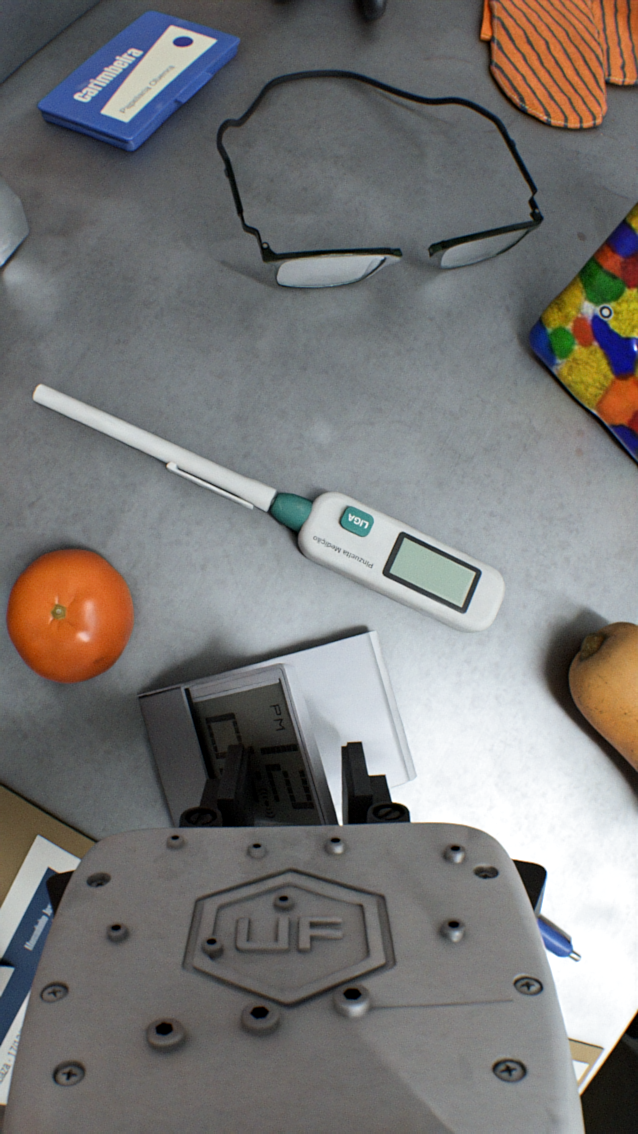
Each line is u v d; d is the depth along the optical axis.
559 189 0.352
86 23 0.351
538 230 0.345
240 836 0.151
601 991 0.278
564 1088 0.077
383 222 0.336
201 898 0.128
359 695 0.281
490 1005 0.095
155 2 0.358
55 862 0.267
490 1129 0.070
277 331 0.319
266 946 0.112
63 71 0.341
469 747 0.294
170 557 0.297
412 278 0.331
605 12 0.388
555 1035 0.088
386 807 0.190
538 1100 0.075
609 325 0.291
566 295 0.297
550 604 0.308
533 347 0.322
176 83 0.328
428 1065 0.083
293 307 0.322
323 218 0.333
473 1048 0.086
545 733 0.298
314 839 0.149
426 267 0.333
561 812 0.292
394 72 0.359
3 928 0.259
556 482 0.319
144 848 0.146
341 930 0.116
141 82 0.327
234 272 0.323
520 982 0.101
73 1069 0.083
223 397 0.311
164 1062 0.085
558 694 0.301
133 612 0.276
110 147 0.332
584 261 0.344
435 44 0.368
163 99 0.325
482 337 0.328
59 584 0.254
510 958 0.106
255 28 0.358
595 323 0.294
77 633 0.252
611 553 0.315
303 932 0.116
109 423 0.292
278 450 0.309
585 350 0.305
